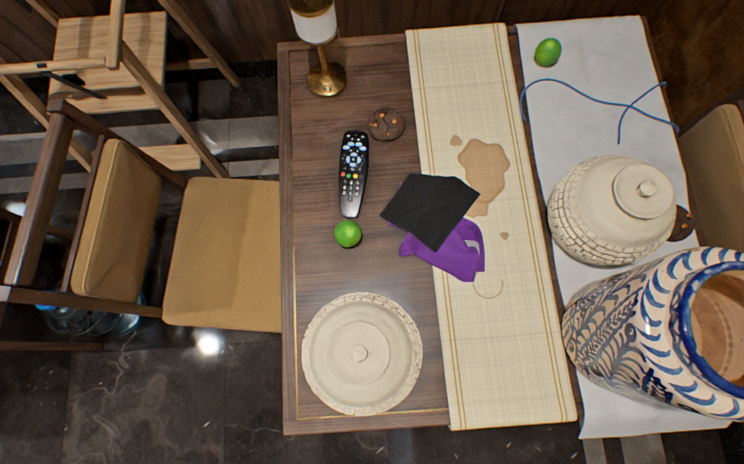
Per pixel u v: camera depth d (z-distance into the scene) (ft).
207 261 3.709
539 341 2.623
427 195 2.817
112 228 2.894
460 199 2.853
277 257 3.703
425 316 2.678
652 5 5.140
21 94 3.736
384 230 2.821
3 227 3.968
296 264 2.778
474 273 2.691
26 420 4.914
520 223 2.808
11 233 4.005
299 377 2.605
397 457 4.735
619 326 1.938
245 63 5.657
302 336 2.665
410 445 4.762
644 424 2.556
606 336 2.060
